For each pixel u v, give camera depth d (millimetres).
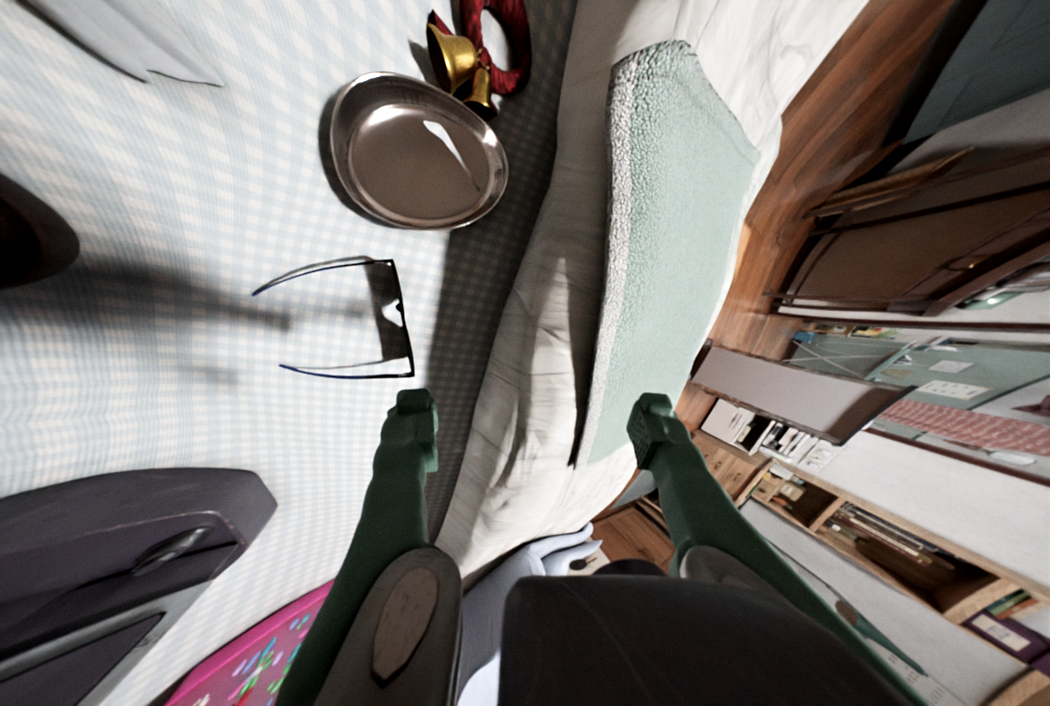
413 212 233
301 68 164
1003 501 1525
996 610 1481
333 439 278
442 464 370
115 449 198
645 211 166
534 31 215
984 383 2693
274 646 319
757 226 1564
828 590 1836
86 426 187
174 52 142
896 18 1254
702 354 1745
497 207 265
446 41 170
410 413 105
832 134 1498
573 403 240
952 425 2557
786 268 2153
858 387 977
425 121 200
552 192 196
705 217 221
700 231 224
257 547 286
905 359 2718
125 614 189
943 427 2587
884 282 1785
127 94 149
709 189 206
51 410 179
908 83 1572
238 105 159
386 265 244
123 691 290
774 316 2340
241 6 155
